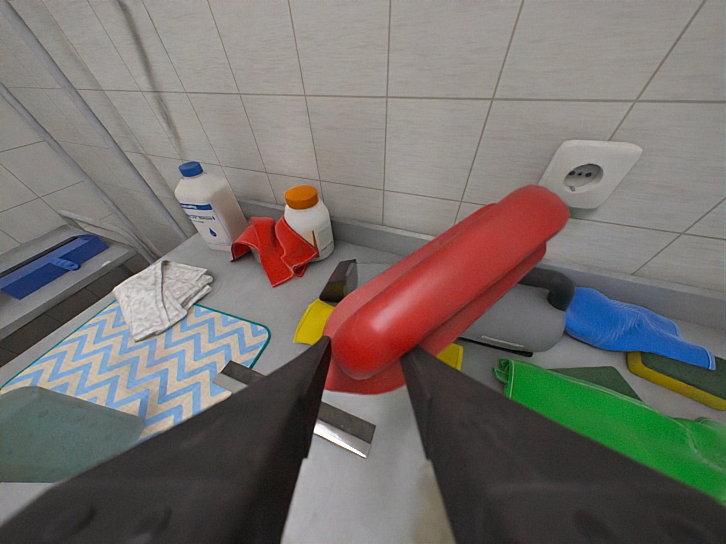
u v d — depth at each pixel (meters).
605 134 0.294
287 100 0.419
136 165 0.755
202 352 0.392
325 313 0.406
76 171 0.786
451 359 0.326
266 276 0.513
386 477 0.274
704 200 0.300
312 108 0.412
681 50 0.234
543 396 0.292
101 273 0.705
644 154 0.292
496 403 0.060
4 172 0.796
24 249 0.816
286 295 0.473
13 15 0.444
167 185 0.764
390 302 0.092
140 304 0.436
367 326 0.092
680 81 0.246
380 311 0.092
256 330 0.415
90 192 0.990
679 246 0.343
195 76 0.458
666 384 0.319
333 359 0.135
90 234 0.779
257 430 0.052
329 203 0.546
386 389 0.129
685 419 0.277
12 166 0.806
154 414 0.330
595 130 0.295
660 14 0.225
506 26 0.265
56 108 0.711
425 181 0.422
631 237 0.358
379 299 0.095
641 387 0.326
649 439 0.261
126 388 0.357
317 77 0.375
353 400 0.332
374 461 0.285
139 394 0.350
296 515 0.257
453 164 0.385
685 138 0.271
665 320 0.373
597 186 0.312
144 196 0.877
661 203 0.318
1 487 0.288
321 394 0.094
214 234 0.540
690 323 0.387
